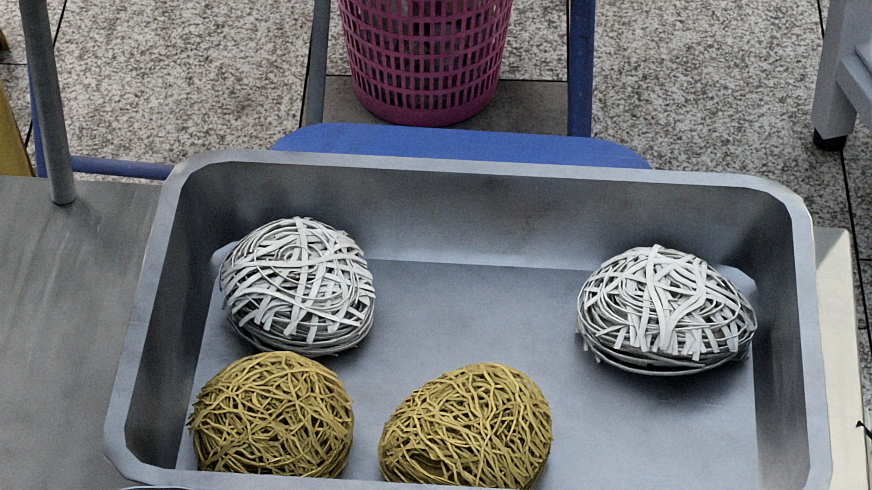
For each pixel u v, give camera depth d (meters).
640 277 1.023
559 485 0.973
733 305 1.022
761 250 1.058
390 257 1.082
